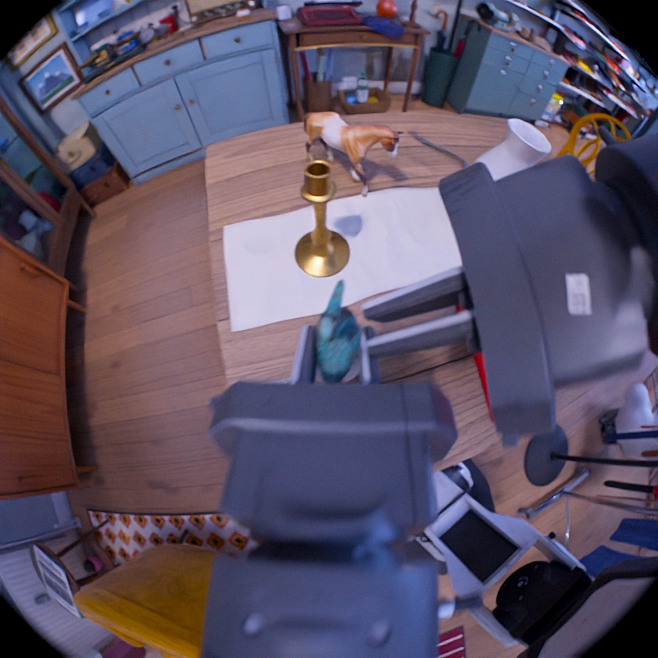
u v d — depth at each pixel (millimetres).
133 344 1197
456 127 563
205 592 460
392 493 89
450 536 397
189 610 366
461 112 1602
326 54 1318
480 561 315
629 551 641
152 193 1464
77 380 1149
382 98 1567
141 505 981
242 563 62
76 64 664
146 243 1354
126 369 1164
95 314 1250
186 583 463
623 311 54
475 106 1514
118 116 958
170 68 844
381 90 1531
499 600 232
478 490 834
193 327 1211
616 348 55
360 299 434
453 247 457
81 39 497
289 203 491
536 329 75
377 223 472
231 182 513
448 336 111
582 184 62
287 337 422
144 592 361
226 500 89
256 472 98
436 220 473
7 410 555
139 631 231
